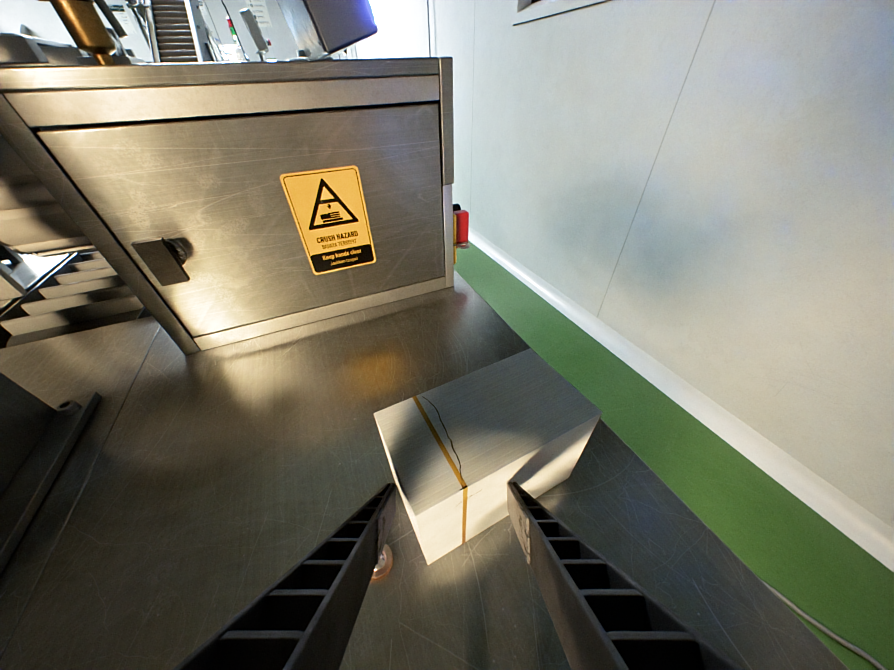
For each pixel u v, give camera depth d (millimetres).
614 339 1268
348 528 114
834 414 734
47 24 4401
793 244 716
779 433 845
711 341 937
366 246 336
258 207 276
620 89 973
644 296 1099
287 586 83
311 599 76
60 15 192
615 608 74
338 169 282
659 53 851
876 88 562
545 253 1527
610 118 1029
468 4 1530
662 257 1001
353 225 317
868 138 584
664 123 887
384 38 2681
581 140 1155
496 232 1893
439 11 1782
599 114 1061
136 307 440
